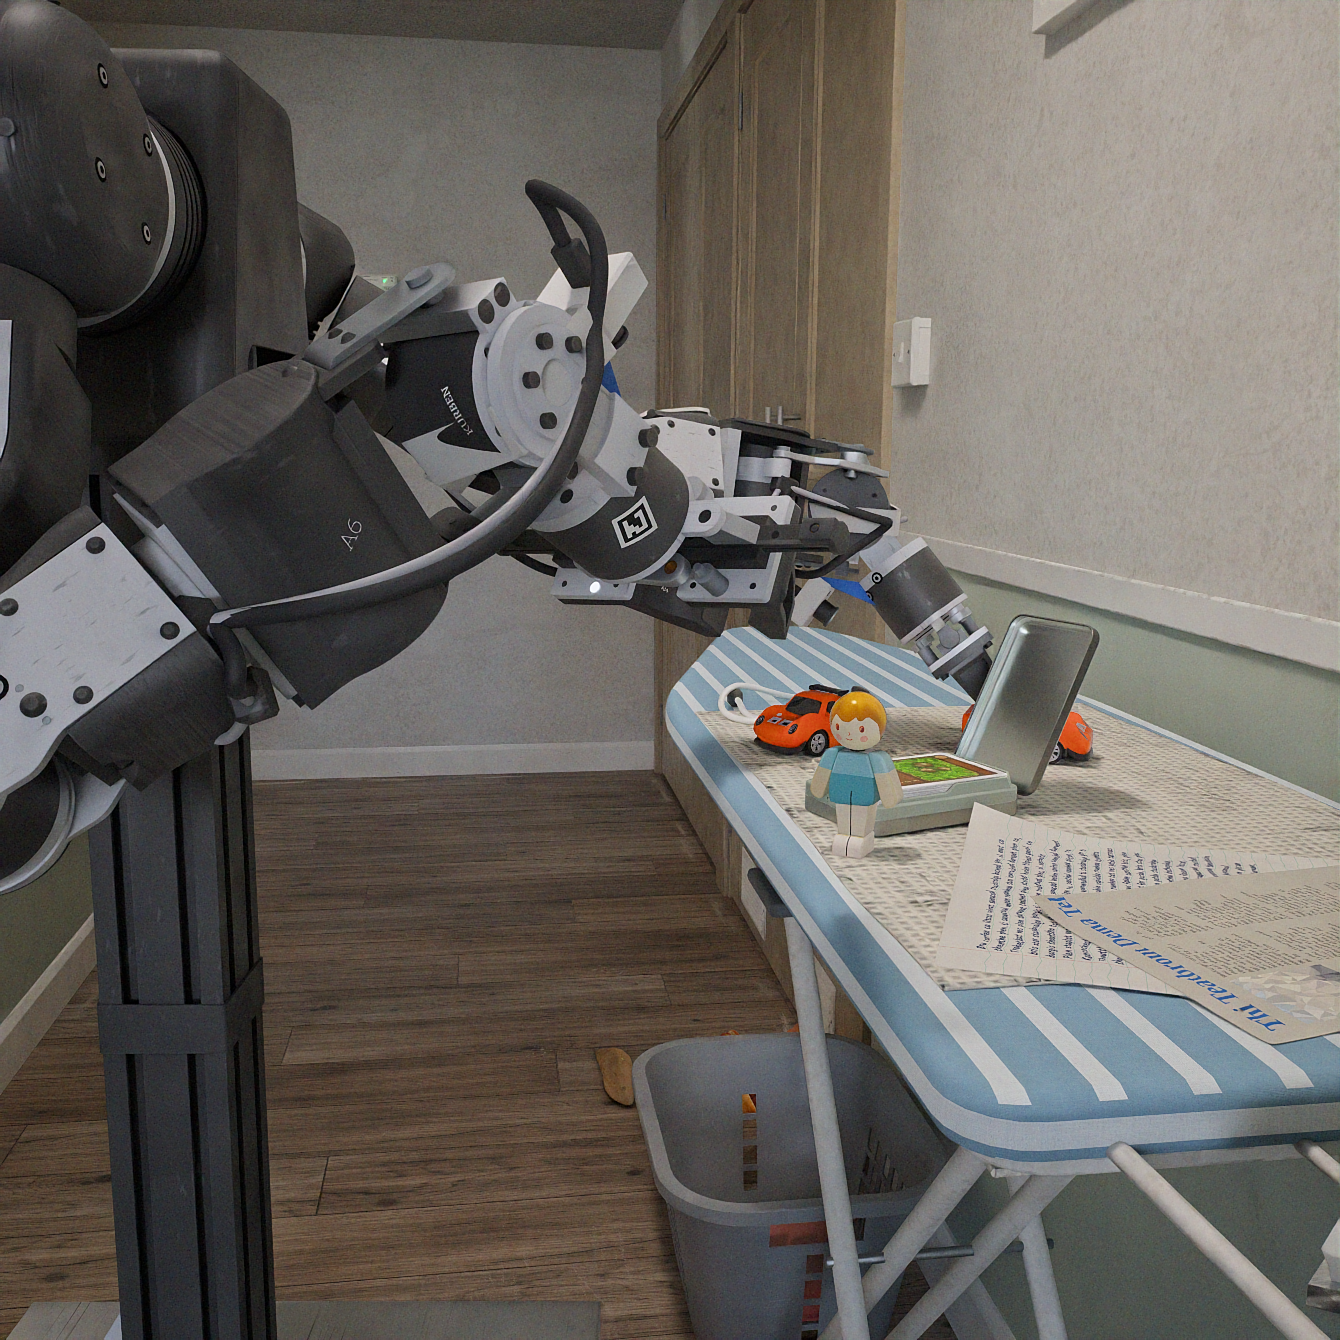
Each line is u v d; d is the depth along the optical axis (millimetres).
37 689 384
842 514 927
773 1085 1889
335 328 439
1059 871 675
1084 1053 476
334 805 4003
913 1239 951
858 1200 1485
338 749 4322
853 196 2115
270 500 409
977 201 1551
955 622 909
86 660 388
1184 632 1108
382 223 4086
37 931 2462
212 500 401
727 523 521
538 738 4420
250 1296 695
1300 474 949
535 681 4387
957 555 1614
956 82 1612
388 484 441
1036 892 643
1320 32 919
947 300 1655
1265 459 991
